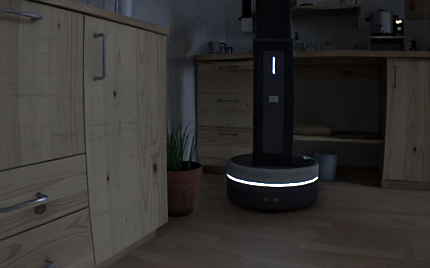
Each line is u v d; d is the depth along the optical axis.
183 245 1.296
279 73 1.655
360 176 2.389
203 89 2.432
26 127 0.722
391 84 1.904
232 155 2.388
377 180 2.252
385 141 1.952
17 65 0.688
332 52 2.000
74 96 0.861
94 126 0.940
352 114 2.574
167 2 2.050
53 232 0.800
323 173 2.257
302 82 2.717
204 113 2.447
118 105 1.035
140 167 1.158
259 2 1.652
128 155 1.093
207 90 2.419
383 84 2.168
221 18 2.871
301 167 1.652
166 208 1.330
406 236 1.283
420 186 1.934
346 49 2.066
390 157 1.946
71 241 0.859
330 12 2.451
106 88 0.979
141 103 1.149
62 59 0.813
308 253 1.204
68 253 0.847
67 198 0.848
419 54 1.780
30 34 0.712
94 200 0.946
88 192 0.924
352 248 1.220
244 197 1.686
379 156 2.301
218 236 1.388
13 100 0.685
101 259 0.972
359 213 1.609
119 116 1.043
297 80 2.733
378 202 1.765
